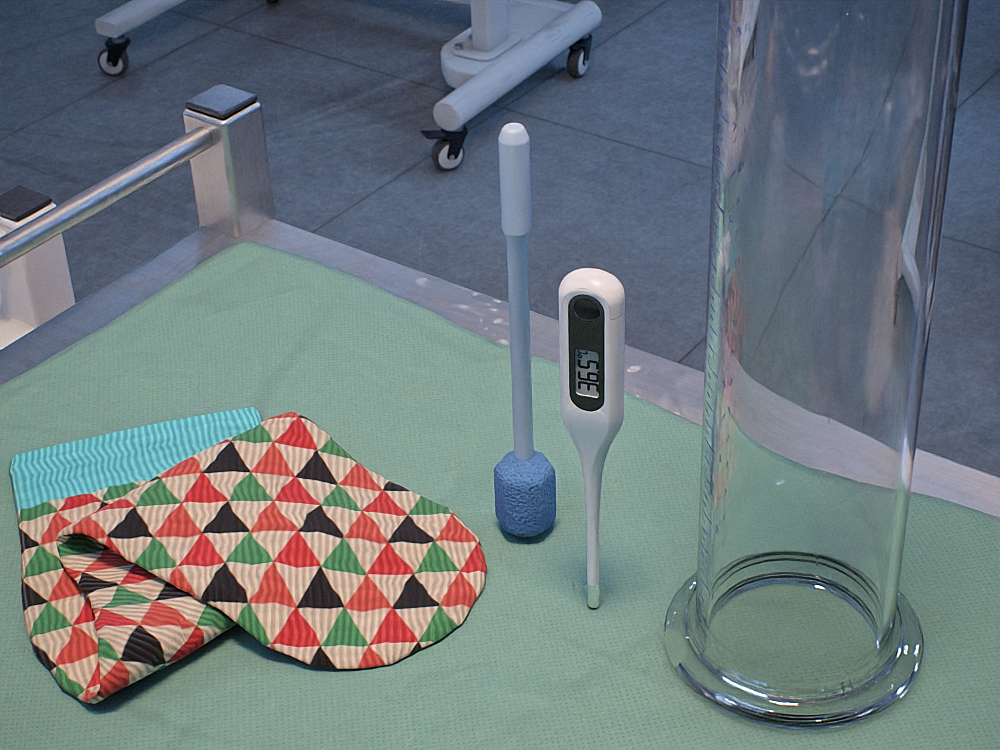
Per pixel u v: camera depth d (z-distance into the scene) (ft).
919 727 1.750
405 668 1.838
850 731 1.749
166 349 2.329
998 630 1.855
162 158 2.430
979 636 1.850
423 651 1.858
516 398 1.904
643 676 1.816
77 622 1.889
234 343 2.336
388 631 1.866
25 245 2.270
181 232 8.513
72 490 2.077
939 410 7.178
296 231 2.578
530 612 1.901
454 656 1.851
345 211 8.630
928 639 1.850
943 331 7.636
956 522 1.998
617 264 8.159
